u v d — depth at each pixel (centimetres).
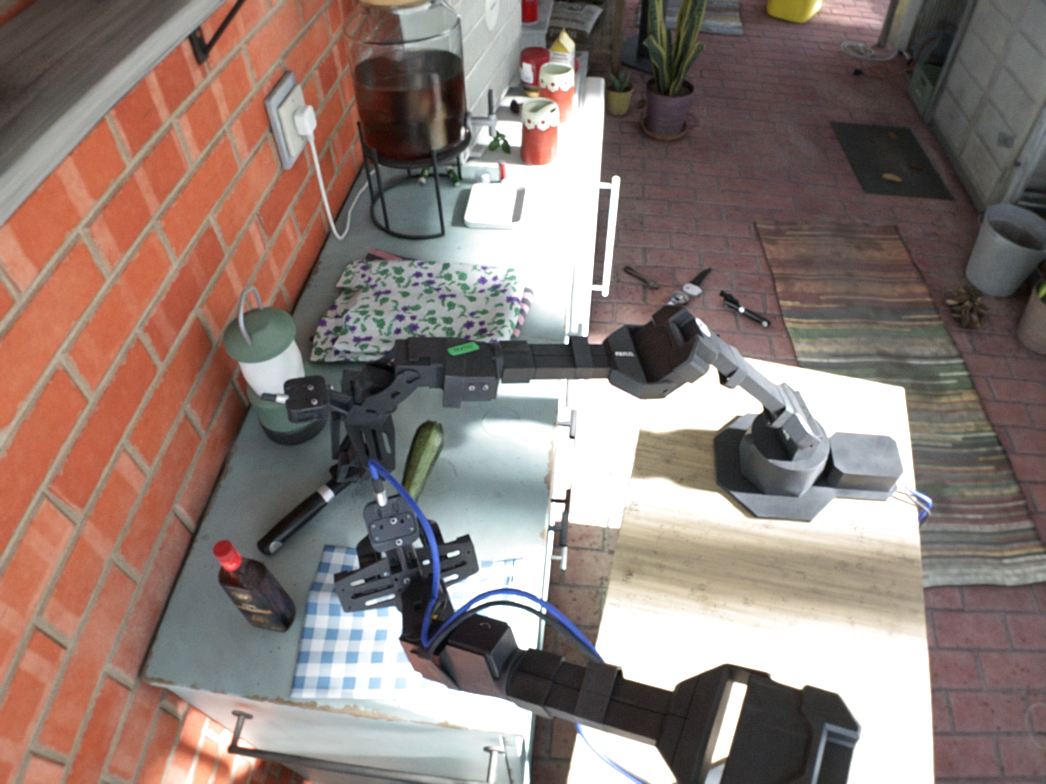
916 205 279.8
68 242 60.7
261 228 100.7
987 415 206.9
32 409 57.5
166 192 75.3
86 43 43.4
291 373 87.7
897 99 342.1
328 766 77.1
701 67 358.7
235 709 84.7
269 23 94.5
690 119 321.6
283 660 76.9
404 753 93.6
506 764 92.3
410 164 114.5
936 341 227.4
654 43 283.7
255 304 100.6
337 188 129.4
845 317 234.8
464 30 126.0
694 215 272.3
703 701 48.6
